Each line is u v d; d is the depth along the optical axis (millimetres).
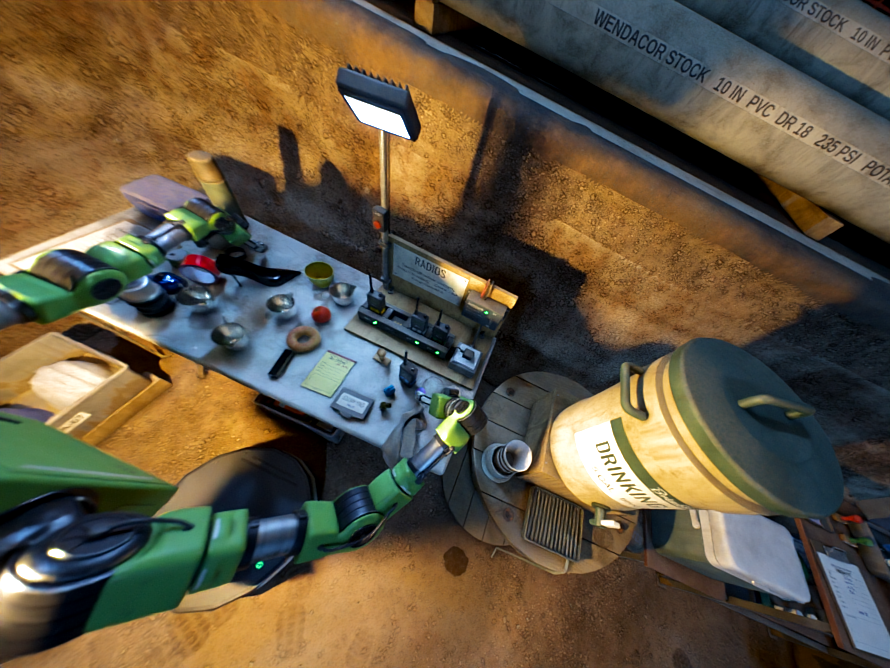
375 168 1339
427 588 1218
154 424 1242
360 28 1002
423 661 1098
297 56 1133
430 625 1158
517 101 1031
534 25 1037
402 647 1101
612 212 1200
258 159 1502
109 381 1077
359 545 499
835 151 1009
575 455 687
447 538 1338
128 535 307
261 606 1049
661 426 464
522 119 1036
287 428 1385
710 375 457
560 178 1147
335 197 1508
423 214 1443
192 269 887
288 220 1626
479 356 995
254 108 1361
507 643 1200
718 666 1387
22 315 461
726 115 1035
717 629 1476
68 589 260
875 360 1270
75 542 282
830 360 1336
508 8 1025
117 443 1173
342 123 1239
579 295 1502
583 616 1332
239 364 808
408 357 964
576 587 1388
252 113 1382
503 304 951
